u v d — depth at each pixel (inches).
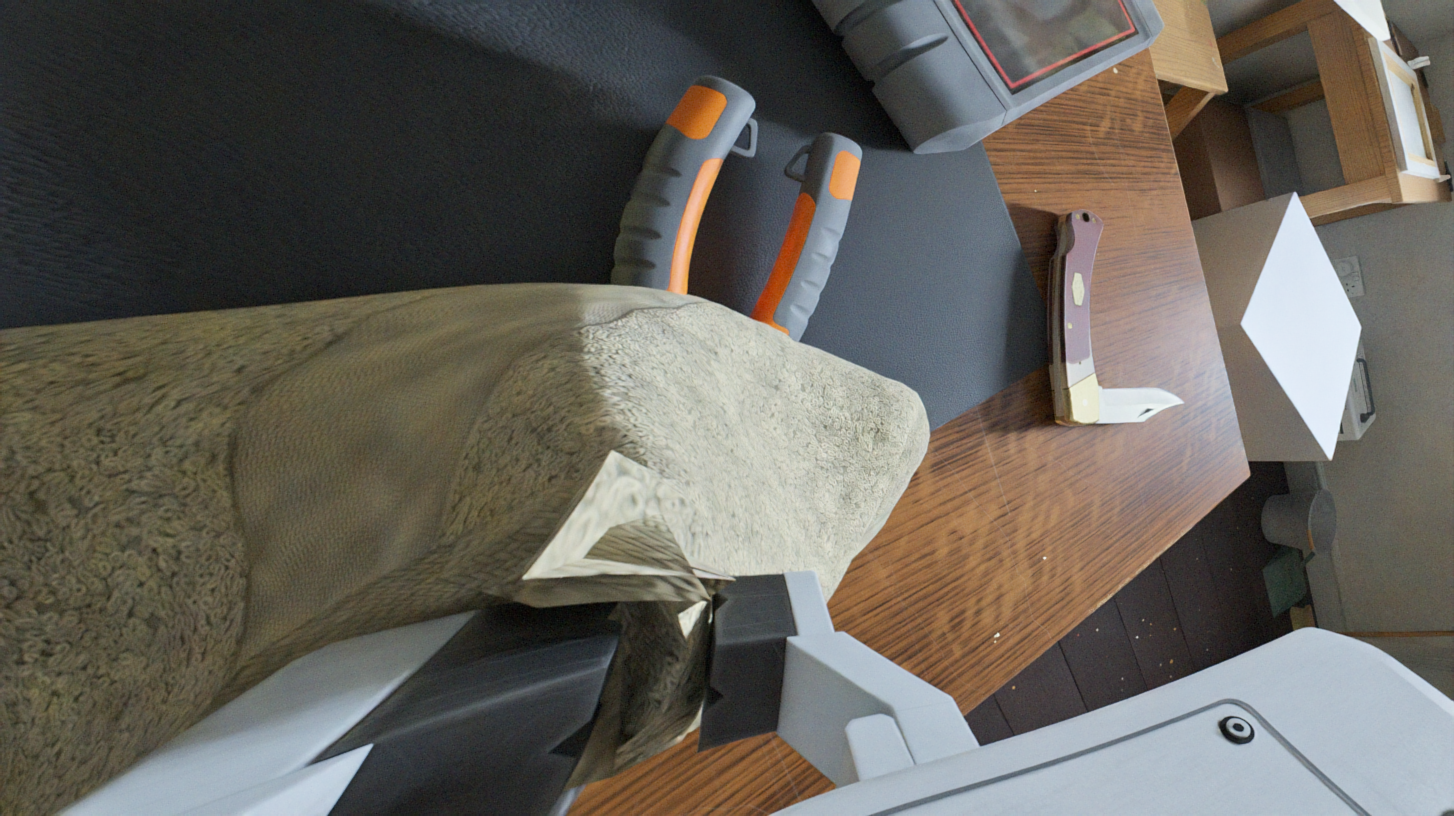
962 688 8.94
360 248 4.45
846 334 8.05
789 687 2.31
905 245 9.04
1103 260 13.45
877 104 8.67
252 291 4.23
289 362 3.22
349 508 2.78
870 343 8.38
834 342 7.87
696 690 2.24
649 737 2.11
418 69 4.76
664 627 2.10
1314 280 43.29
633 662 2.06
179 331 3.49
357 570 2.66
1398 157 43.85
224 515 2.96
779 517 4.33
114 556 3.07
